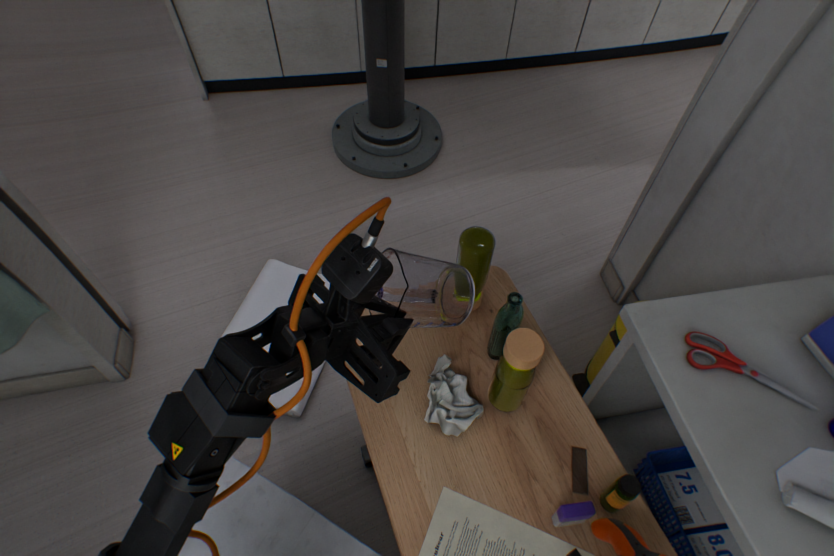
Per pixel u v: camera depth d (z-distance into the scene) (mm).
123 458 1738
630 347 1169
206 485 443
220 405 418
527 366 822
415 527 854
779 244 1390
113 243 2225
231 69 2689
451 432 933
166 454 443
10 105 2654
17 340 1378
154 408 1832
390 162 2512
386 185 2490
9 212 1416
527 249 2300
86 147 2534
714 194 1584
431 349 1037
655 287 1933
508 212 2422
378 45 2185
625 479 813
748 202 1467
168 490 443
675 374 979
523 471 911
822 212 1274
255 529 951
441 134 2642
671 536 1365
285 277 2101
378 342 514
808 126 1285
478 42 2829
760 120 1402
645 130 2783
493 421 958
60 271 1580
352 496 1690
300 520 960
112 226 2276
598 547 851
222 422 415
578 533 861
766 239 1426
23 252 1436
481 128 2752
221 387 421
